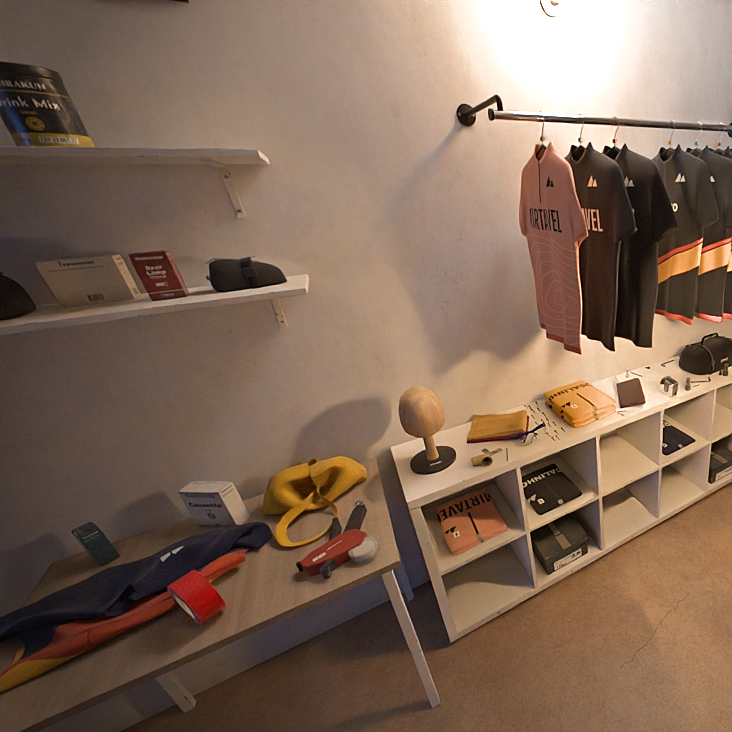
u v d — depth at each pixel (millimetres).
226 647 1575
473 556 1598
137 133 1033
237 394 1327
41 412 1103
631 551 2115
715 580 1944
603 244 1369
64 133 859
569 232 1247
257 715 1499
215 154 945
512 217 1627
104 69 973
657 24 1689
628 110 1746
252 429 1383
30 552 1183
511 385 1883
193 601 963
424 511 1834
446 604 1600
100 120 995
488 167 1515
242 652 1615
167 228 1117
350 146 1274
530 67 1480
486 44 1382
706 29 1822
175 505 1335
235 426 1353
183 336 1209
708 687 1532
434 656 1669
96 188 1027
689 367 2186
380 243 1406
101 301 1026
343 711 1502
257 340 1309
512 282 1718
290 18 1112
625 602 1857
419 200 1428
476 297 1655
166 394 1231
